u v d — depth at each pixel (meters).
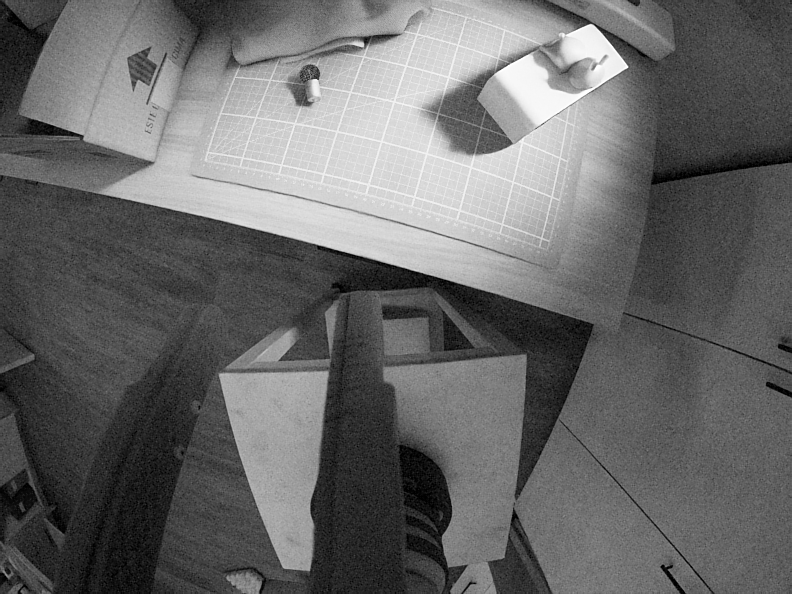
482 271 0.361
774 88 0.269
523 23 0.314
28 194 1.109
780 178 0.403
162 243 1.197
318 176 0.340
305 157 0.336
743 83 0.332
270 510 0.401
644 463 0.721
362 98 0.327
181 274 1.219
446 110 0.331
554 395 1.332
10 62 0.150
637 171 0.346
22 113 0.112
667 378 0.748
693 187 0.748
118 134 0.248
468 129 0.335
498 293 0.365
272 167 0.336
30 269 1.179
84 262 1.192
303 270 1.230
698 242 0.718
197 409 0.077
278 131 0.330
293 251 1.219
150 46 0.233
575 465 1.034
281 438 0.382
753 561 0.238
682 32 0.333
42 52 0.102
